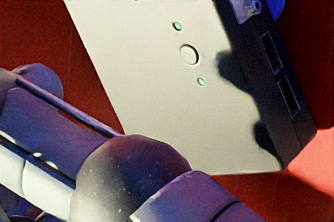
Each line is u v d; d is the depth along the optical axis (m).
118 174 0.180
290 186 0.358
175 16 0.303
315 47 0.328
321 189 0.353
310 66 0.332
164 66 0.317
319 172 0.350
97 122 0.196
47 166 0.188
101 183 0.181
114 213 0.179
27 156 0.190
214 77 0.306
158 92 0.325
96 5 0.322
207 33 0.298
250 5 0.296
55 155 0.190
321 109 0.338
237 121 0.309
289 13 0.326
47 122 0.194
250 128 0.307
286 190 0.359
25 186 0.191
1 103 0.195
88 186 0.182
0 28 0.378
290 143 0.311
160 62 0.317
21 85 0.203
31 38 0.374
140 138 0.188
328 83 0.332
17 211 0.379
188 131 0.326
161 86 0.323
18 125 0.194
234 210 0.177
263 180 0.361
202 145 0.325
